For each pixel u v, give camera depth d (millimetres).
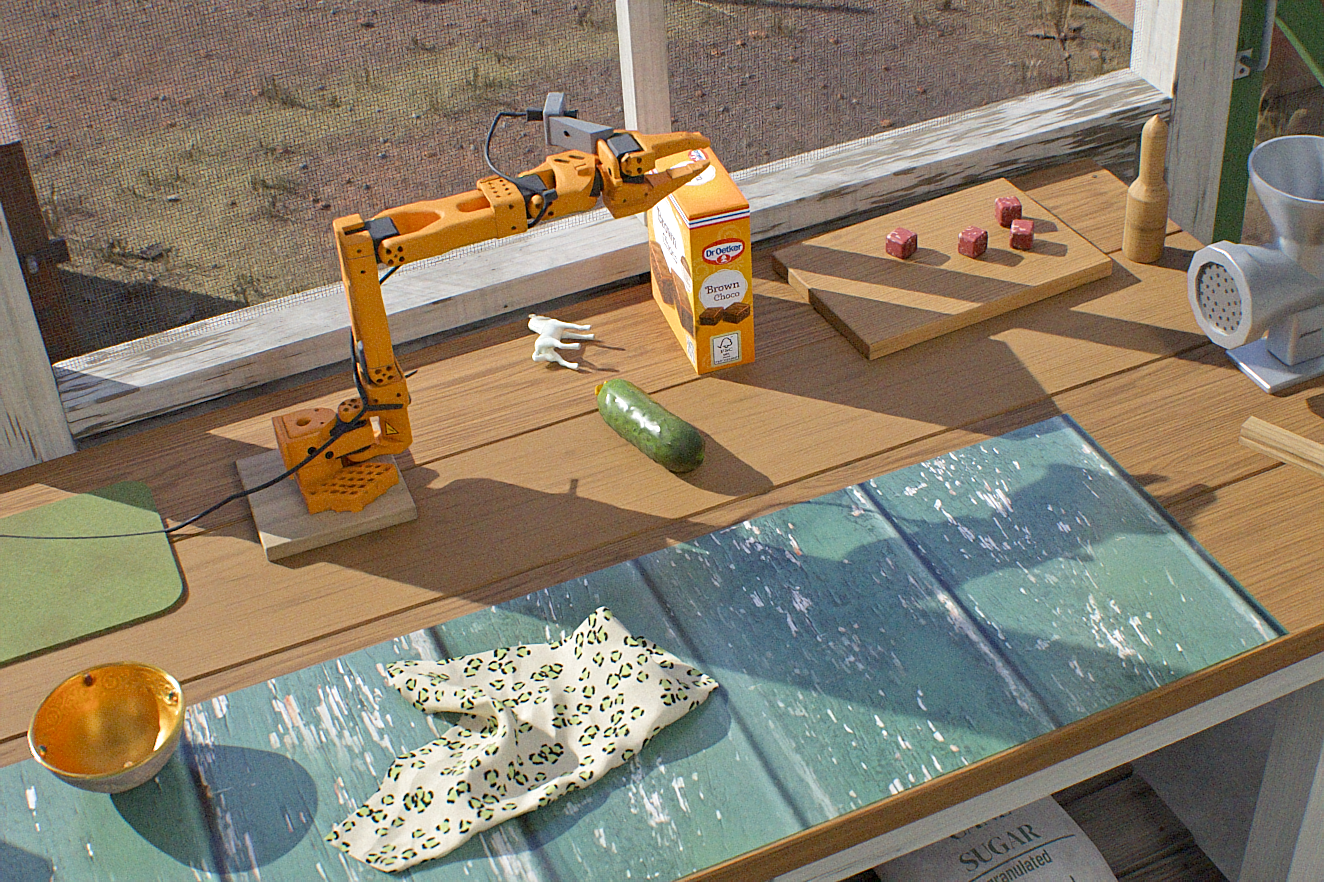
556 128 1617
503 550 1614
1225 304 1667
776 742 1417
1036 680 1451
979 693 1444
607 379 1804
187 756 1440
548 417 1762
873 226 1959
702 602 1546
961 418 1722
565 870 1331
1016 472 1655
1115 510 1605
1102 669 1456
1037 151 2076
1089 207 2005
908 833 1502
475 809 1353
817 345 1828
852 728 1424
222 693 1494
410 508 1643
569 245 1930
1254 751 2499
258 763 1430
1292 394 1721
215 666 1519
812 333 1845
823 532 1607
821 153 2052
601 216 1973
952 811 1510
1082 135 2090
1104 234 1960
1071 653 1472
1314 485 1616
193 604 1581
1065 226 1939
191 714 1476
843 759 1399
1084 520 1598
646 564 1588
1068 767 1545
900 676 1464
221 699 1488
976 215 1965
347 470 1661
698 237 1706
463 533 1635
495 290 1883
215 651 1534
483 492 1678
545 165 1606
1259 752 2497
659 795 1382
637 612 1541
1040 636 1489
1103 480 1638
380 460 1698
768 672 1477
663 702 1423
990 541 1584
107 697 1443
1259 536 1568
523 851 1347
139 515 1675
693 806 1372
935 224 1955
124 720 1444
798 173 2020
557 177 1593
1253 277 1626
